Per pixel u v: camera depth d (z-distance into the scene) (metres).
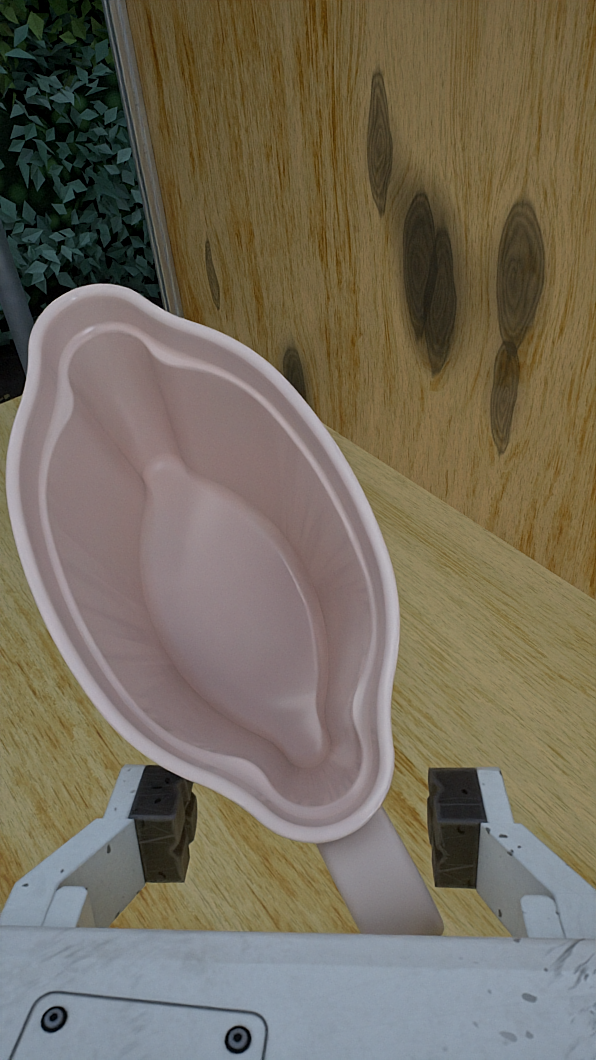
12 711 0.640
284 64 0.689
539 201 0.541
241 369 0.176
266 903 0.506
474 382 0.677
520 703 0.605
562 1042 0.101
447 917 0.491
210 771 0.147
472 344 0.658
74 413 0.182
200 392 0.193
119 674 0.166
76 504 0.192
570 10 0.463
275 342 0.922
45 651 0.686
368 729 0.158
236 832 0.545
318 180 0.724
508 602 0.685
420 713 0.606
